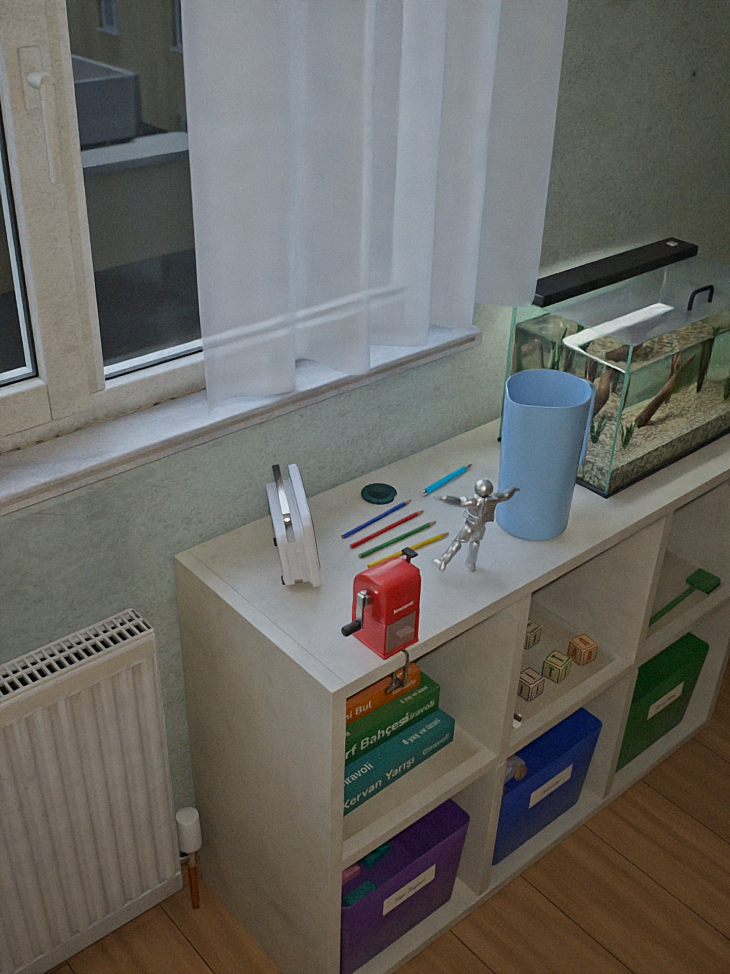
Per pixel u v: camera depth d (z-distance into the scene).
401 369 1.730
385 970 1.809
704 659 2.243
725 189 2.216
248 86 1.175
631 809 2.170
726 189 2.218
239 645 1.511
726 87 2.058
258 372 1.368
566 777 2.019
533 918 1.941
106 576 1.540
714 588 2.155
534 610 2.086
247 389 1.376
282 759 1.528
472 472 1.821
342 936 1.715
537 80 1.482
